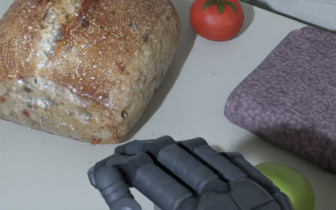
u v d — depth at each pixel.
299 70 0.936
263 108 0.897
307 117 0.885
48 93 0.865
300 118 0.884
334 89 0.912
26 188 0.863
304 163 0.898
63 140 0.909
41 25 0.882
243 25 1.047
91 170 0.586
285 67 0.941
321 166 0.884
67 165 0.885
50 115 0.872
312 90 0.911
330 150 0.866
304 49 0.964
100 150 0.901
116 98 0.865
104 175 0.538
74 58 0.865
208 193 0.531
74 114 0.864
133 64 0.882
